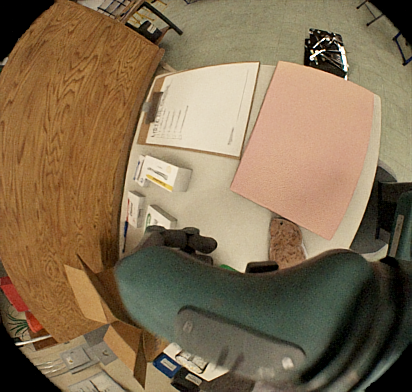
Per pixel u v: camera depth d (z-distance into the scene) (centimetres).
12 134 12.4
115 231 54.9
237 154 26.8
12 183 15.8
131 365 25.1
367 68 45.6
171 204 35.3
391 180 37.8
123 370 89.6
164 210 36.6
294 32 68.8
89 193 41.2
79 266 41.6
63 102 23.1
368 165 15.9
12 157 14.3
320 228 18.6
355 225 17.4
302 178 19.9
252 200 23.9
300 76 18.1
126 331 35.8
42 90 15.6
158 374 106.1
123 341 31.3
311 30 50.5
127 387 62.7
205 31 110.3
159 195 37.2
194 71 30.7
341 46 43.2
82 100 27.9
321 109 17.4
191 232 11.7
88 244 44.6
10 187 15.3
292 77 18.8
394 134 45.8
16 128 13.0
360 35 35.2
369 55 39.5
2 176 12.1
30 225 22.7
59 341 24.2
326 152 17.8
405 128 38.4
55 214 31.0
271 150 21.9
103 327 93.6
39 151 22.0
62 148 28.4
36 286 22.5
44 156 23.9
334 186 17.5
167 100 35.0
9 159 13.5
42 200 26.1
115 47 26.3
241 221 27.3
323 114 17.3
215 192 29.6
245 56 93.7
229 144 27.4
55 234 31.6
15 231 17.4
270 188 22.3
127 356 27.5
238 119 26.3
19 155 16.4
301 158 19.7
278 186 21.7
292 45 73.2
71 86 22.7
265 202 22.7
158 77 37.7
